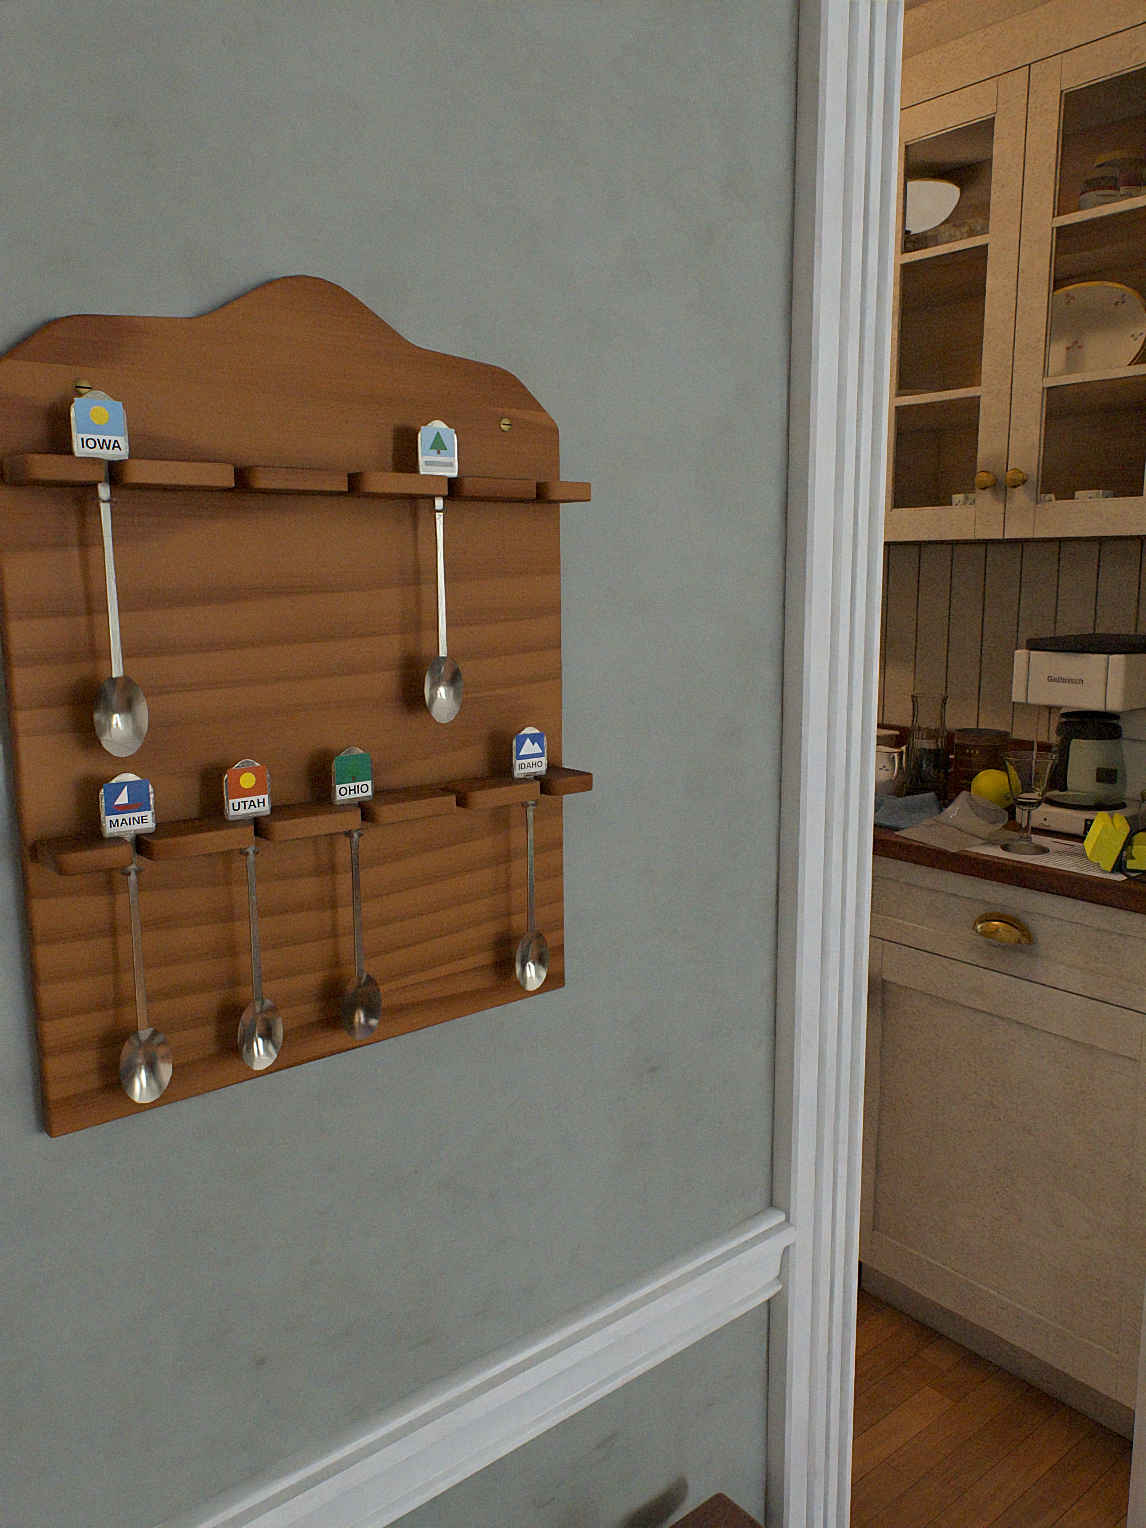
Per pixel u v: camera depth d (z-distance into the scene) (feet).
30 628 1.484
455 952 1.968
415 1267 2.043
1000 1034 6.176
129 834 1.541
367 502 1.760
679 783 2.307
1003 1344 6.621
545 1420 2.247
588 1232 2.302
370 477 1.646
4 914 1.541
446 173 1.816
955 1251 6.552
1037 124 6.343
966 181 7.785
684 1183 2.465
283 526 1.680
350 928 1.833
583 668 2.114
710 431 2.241
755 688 2.413
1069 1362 6.058
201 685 1.633
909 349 8.250
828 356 2.334
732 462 2.289
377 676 1.808
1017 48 6.382
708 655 2.314
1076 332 7.287
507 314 1.918
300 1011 1.796
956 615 8.232
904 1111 6.712
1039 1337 6.176
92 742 1.549
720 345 2.229
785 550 2.418
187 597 1.605
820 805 2.497
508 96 1.869
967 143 7.364
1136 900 5.426
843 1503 2.939
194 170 1.576
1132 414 7.129
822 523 2.386
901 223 7.043
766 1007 2.565
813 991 2.562
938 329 8.061
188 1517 1.806
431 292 1.825
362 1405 2.008
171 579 1.588
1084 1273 5.963
